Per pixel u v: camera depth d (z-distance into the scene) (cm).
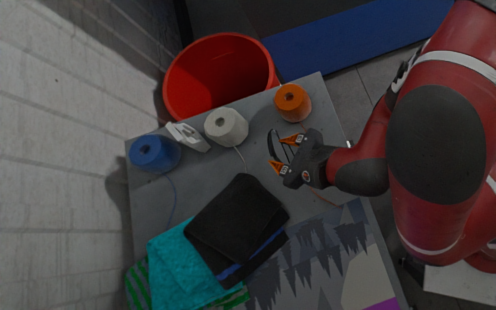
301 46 163.3
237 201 90.0
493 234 58.1
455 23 31.1
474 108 25.7
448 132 25.8
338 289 85.1
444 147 26.4
